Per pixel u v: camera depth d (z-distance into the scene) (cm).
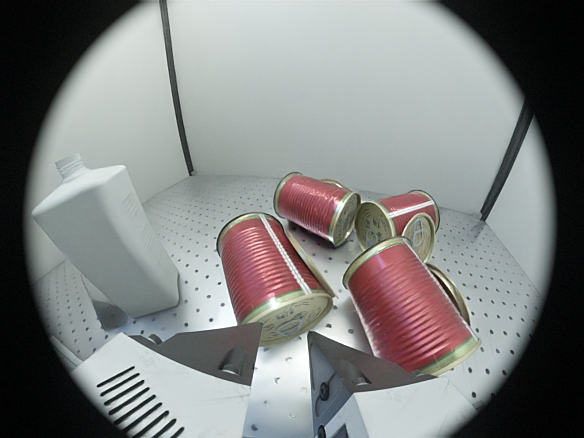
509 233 19.4
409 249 13.4
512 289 13.1
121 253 11.6
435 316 8.0
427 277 10.6
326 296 12.2
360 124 33.8
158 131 45.7
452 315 7.6
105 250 10.5
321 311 15.1
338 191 23.5
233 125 46.5
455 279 17.8
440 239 25.3
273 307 10.3
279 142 44.7
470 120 20.8
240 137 48.2
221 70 36.2
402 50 19.8
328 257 24.9
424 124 26.9
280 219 33.7
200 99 44.4
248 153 50.5
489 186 24.9
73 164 7.6
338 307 18.2
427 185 34.0
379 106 29.5
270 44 28.4
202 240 29.5
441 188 32.4
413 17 14.7
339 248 26.3
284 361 13.4
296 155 45.1
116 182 10.8
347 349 6.8
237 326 7.6
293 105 37.1
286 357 13.8
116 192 10.7
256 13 23.5
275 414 9.1
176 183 59.8
